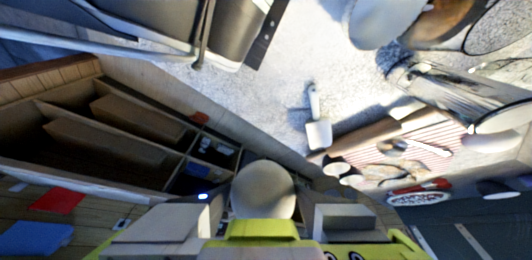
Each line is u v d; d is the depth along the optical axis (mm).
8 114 770
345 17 169
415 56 222
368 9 184
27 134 906
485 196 544
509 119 132
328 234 75
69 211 930
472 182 581
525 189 603
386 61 238
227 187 134
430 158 457
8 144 843
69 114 908
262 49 221
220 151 1753
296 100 312
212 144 1741
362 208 85
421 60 208
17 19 919
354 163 513
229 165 1859
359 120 348
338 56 235
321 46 225
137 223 70
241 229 54
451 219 741
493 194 524
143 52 73
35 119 901
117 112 1155
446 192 662
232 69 126
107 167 1219
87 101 1177
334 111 330
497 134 315
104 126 991
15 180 834
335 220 79
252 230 54
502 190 512
